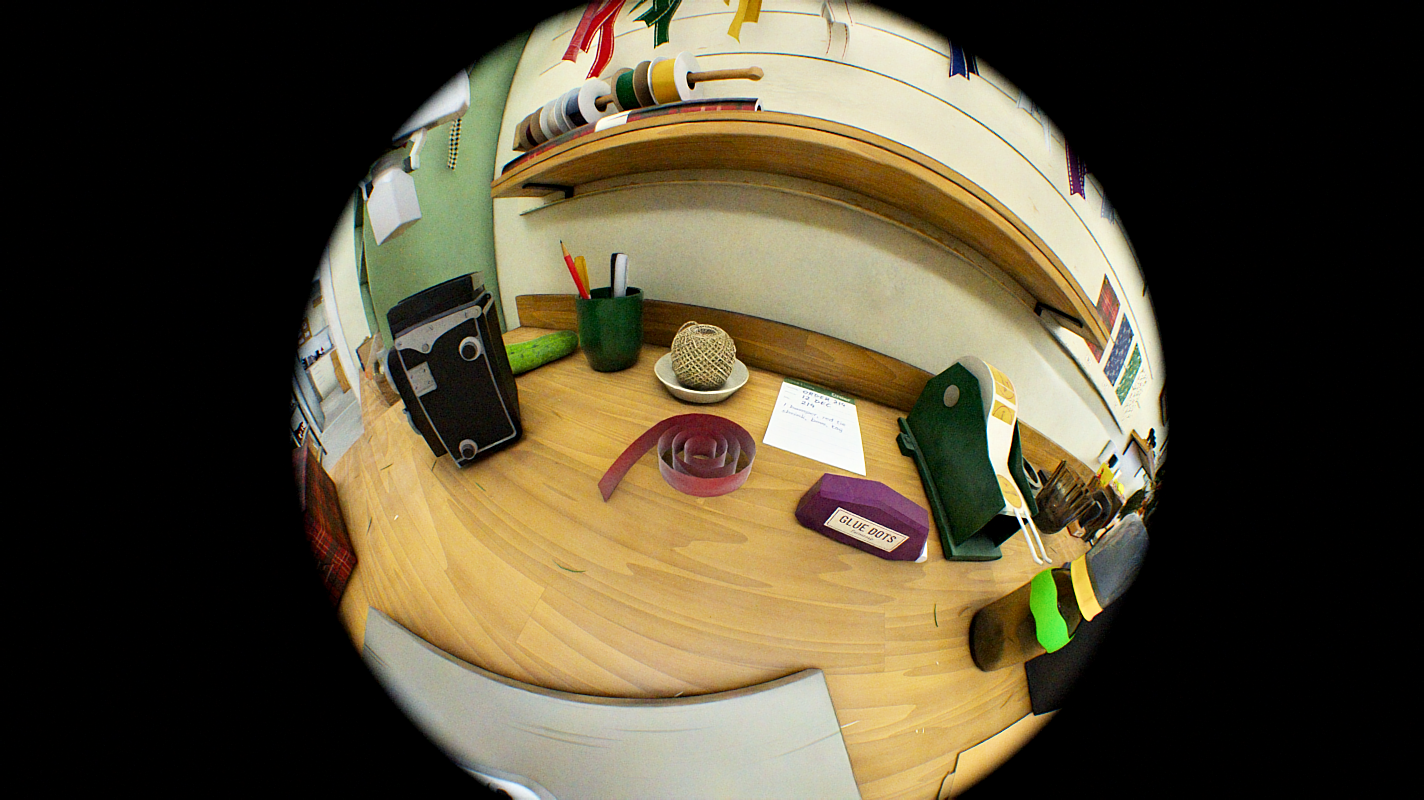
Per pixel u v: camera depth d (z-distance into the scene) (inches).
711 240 10.78
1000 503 4.10
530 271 13.53
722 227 10.25
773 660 3.56
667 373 11.43
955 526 5.69
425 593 2.08
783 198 8.72
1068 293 2.74
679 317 12.97
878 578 5.12
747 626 4.16
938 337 10.32
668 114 4.19
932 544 5.90
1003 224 3.21
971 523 5.02
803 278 10.94
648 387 10.70
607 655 3.14
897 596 4.65
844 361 12.13
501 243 12.14
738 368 11.92
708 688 2.98
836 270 10.24
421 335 2.81
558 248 12.18
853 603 4.60
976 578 4.64
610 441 7.83
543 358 10.56
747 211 9.51
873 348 11.98
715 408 10.14
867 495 5.03
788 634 4.04
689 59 2.69
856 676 3.11
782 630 4.11
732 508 6.60
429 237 5.84
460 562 3.29
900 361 11.44
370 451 3.44
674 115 4.07
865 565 5.45
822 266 10.32
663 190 9.39
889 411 12.36
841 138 3.79
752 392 11.55
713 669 3.33
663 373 11.04
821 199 8.01
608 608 3.96
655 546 5.38
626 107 4.44
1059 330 5.57
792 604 4.62
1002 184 3.37
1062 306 3.69
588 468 6.80
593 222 10.89
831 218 8.75
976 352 9.79
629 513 5.95
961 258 7.15
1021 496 4.47
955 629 3.49
